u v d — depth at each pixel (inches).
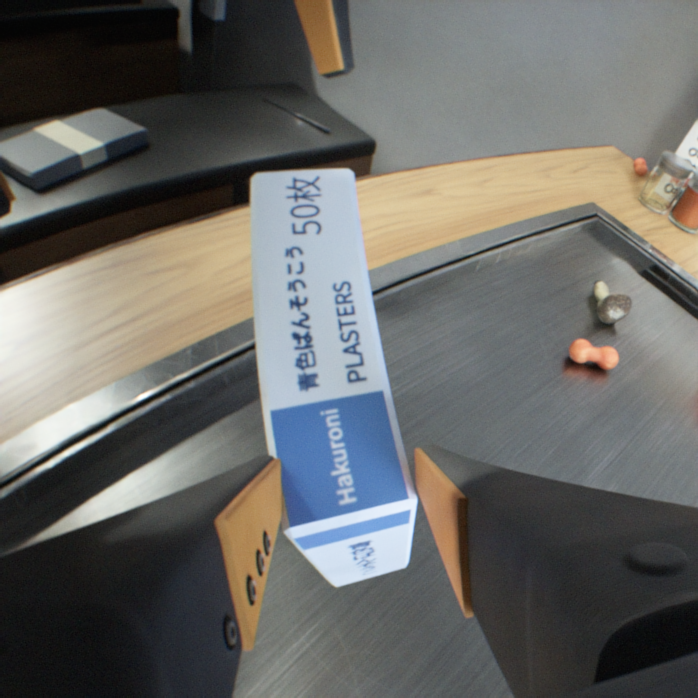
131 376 8.73
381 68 36.46
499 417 14.67
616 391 17.94
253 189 3.56
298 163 33.04
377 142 41.18
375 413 3.51
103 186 21.24
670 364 20.58
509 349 16.53
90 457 7.74
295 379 3.28
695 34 26.92
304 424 3.22
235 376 10.73
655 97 30.27
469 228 18.59
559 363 17.34
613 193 27.29
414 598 10.46
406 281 15.29
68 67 30.96
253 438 10.37
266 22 37.74
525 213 21.29
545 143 35.22
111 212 21.95
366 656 9.21
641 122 31.64
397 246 15.96
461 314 16.37
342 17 3.32
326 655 8.79
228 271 11.80
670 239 26.96
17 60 25.69
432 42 33.46
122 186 22.08
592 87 31.41
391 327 14.52
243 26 39.04
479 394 14.79
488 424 14.32
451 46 33.14
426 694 9.40
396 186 17.98
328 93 40.08
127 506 7.93
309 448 3.19
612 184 28.09
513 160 24.11
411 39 33.89
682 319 23.27
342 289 3.69
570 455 15.19
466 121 36.59
